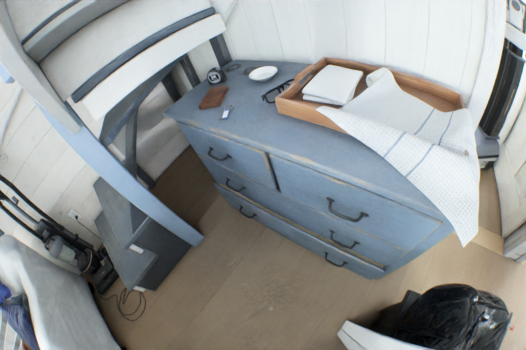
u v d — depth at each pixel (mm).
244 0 642
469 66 320
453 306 247
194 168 1669
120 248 1063
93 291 1088
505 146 690
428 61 422
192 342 806
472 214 225
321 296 852
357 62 559
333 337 696
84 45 401
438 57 387
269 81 693
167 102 1552
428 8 299
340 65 610
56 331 393
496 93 574
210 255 1148
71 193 1087
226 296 965
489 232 643
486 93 311
